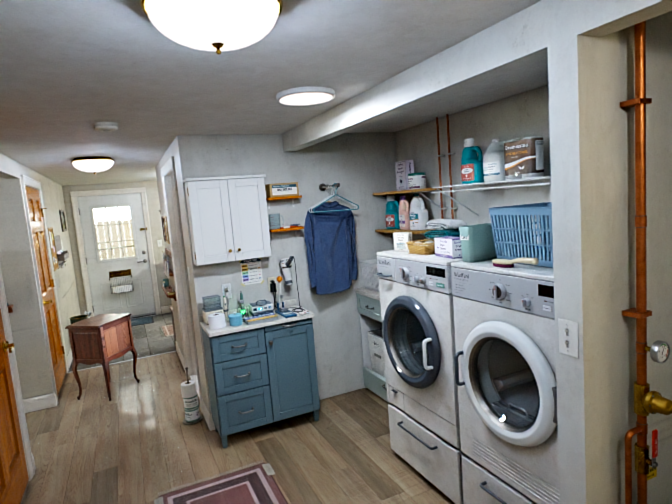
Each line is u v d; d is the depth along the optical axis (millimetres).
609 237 1429
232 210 3379
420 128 3735
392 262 2711
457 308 2228
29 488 2980
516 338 1842
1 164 3457
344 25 1473
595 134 1370
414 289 2545
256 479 2868
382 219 4086
